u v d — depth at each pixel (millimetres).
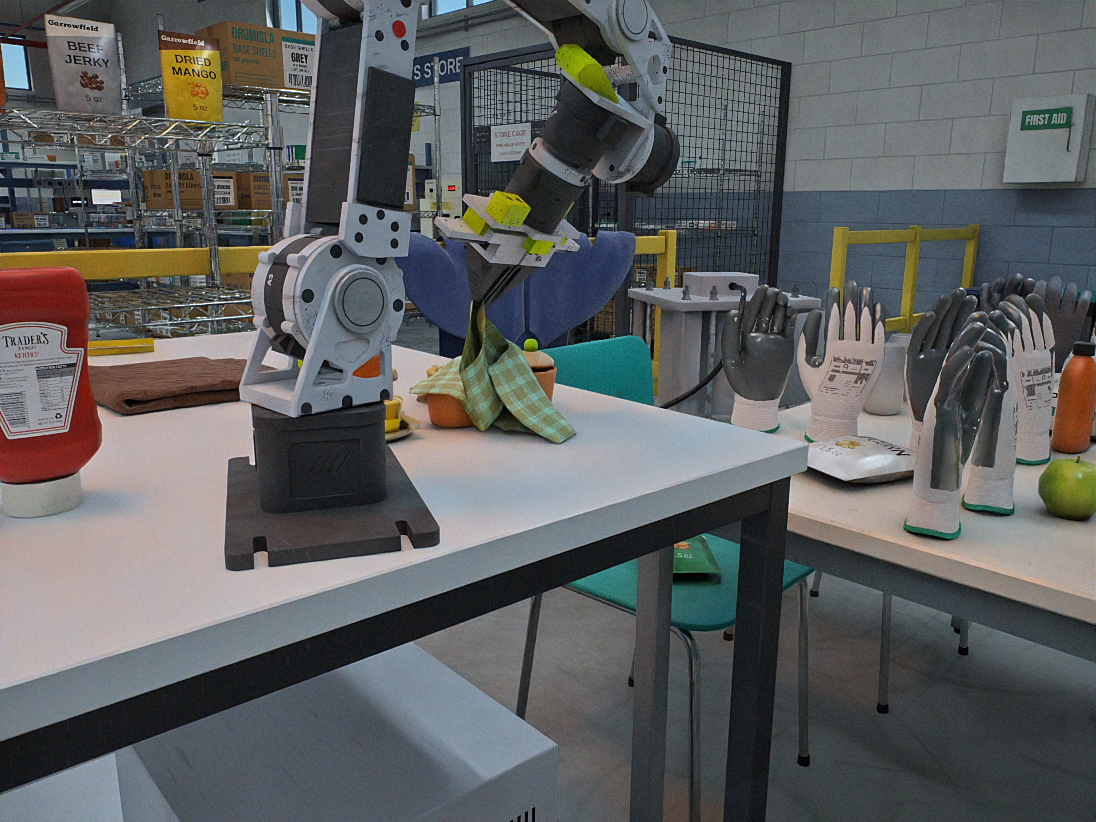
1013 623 902
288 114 10618
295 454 557
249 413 877
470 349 793
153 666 420
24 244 7802
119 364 1142
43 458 574
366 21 542
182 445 758
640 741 1329
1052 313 1571
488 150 6956
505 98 7738
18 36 13715
